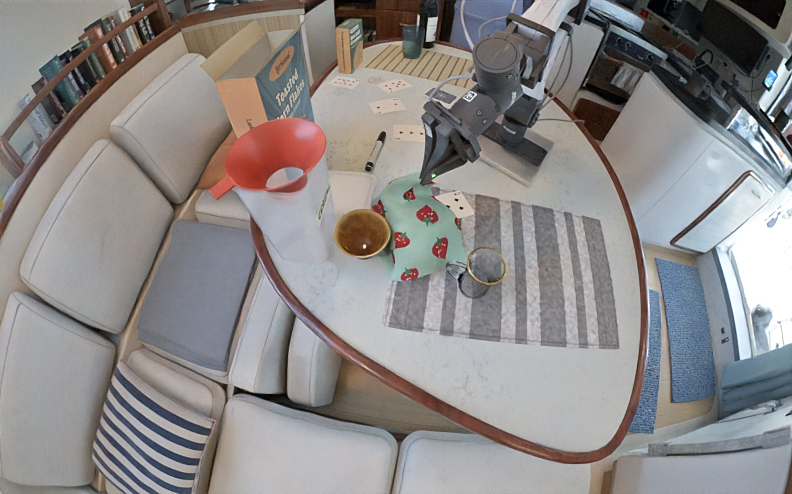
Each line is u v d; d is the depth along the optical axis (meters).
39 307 0.326
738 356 0.804
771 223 1.640
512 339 0.429
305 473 0.507
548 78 1.505
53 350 0.335
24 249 0.322
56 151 0.394
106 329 0.537
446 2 1.858
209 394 0.590
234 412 0.566
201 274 0.724
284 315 0.728
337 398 0.976
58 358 0.345
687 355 1.013
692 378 0.944
